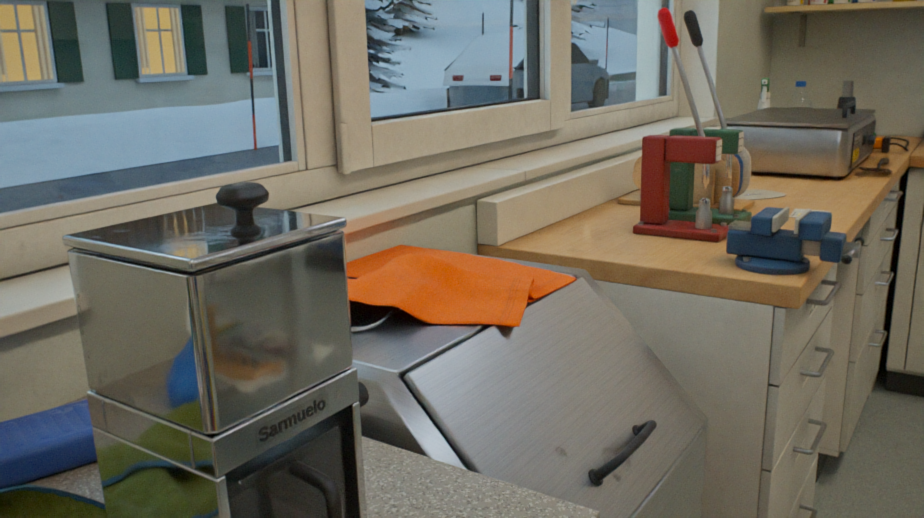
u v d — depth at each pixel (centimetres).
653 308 141.6
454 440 82.4
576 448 92.5
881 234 238.5
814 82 334.5
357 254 130.8
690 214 173.6
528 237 164.3
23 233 97.5
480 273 112.2
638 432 100.6
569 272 119.7
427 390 84.2
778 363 131.2
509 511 67.0
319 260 54.4
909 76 314.0
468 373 89.6
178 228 54.1
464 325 98.0
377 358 88.2
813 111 258.2
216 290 47.3
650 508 95.9
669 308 139.9
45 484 73.1
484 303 104.8
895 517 216.3
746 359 134.0
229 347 48.7
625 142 215.4
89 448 76.0
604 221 177.3
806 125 221.4
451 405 84.9
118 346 52.1
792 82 339.5
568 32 210.9
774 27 338.5
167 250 48.0
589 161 197.1
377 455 77.1
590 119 228.4
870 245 217.6
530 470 85.7
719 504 142.8
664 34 158.6
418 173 163.5
